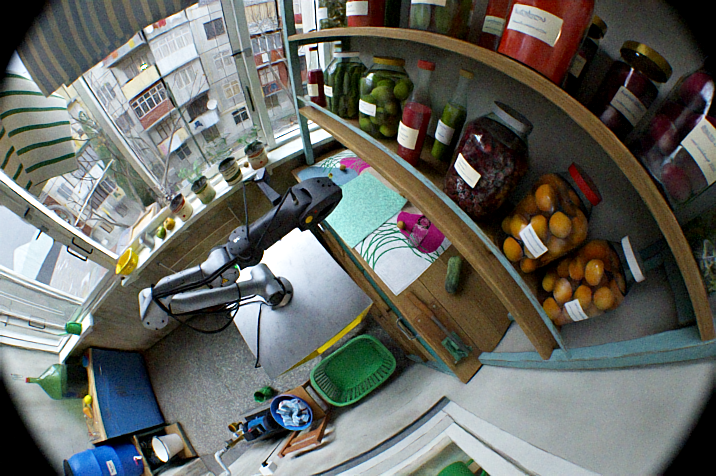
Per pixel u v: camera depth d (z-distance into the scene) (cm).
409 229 74.1
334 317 55.3
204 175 64.7
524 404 17.6
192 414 64.2
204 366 96.4
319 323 54.1
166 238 58.6
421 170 44.3
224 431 64.9
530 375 23.7
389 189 83.4
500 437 14.4
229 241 31.6
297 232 70.4
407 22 29.4
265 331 51.1
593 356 9.2
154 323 17.8
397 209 78.2
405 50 37.8
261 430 60.3
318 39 42.6
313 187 39.8
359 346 122.8
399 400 64.8
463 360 47.8
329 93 49.1
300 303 57.1
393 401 67.2
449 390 47.6
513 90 23.6
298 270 62.8
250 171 78.7
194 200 70.4
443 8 11.1
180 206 57.6
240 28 30.4
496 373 36.4
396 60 31.2
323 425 60.2
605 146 5.5
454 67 31.5
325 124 55.3
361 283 103.0
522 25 6.0
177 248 75.5
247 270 61.6
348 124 44.2
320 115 59.2
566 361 14.6
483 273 31.5
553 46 5.3
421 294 61.2
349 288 60.3
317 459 36.5
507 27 7.9
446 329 49.9
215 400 80.9
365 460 28.9
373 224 74.3
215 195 71.5
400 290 61.9
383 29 17.8
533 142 26.8
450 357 47.5
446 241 71.6
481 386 36.4
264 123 72.7
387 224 75.0
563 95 7.1
